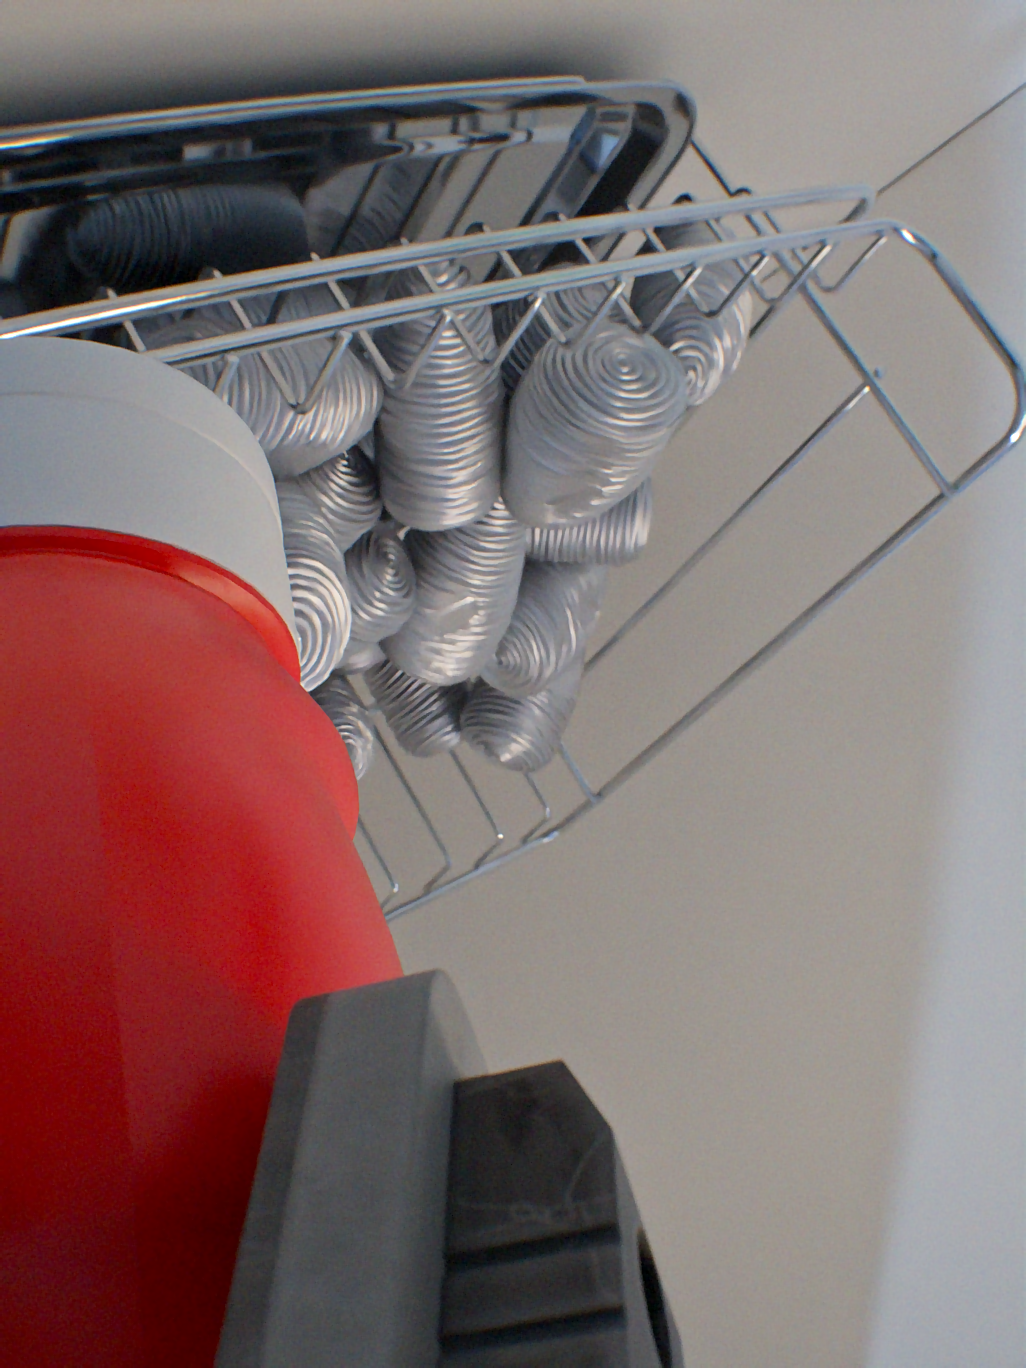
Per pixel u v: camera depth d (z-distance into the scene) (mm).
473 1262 55
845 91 650
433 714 686
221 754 84
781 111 636
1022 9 664
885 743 783
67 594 94
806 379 798
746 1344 812
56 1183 63
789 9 559
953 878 769
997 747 760
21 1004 68
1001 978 759
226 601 112
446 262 444
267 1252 52
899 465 779
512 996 867
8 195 401
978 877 764
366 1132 56
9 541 102
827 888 795
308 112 409
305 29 423
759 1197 810
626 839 840
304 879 82
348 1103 58
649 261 421
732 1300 815
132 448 110
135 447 111
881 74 653
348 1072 60
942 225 768
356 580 528
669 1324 61
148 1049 68
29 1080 65
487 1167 59
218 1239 66
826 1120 795
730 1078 816
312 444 427
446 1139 60
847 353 536
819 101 646
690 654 825
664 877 831
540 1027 861
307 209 491
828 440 794
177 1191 65
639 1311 54
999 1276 757
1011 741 757
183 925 73
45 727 79
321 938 80
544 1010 860
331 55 441
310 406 376
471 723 672
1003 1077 758
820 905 797
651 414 450
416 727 689
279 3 407
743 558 813
